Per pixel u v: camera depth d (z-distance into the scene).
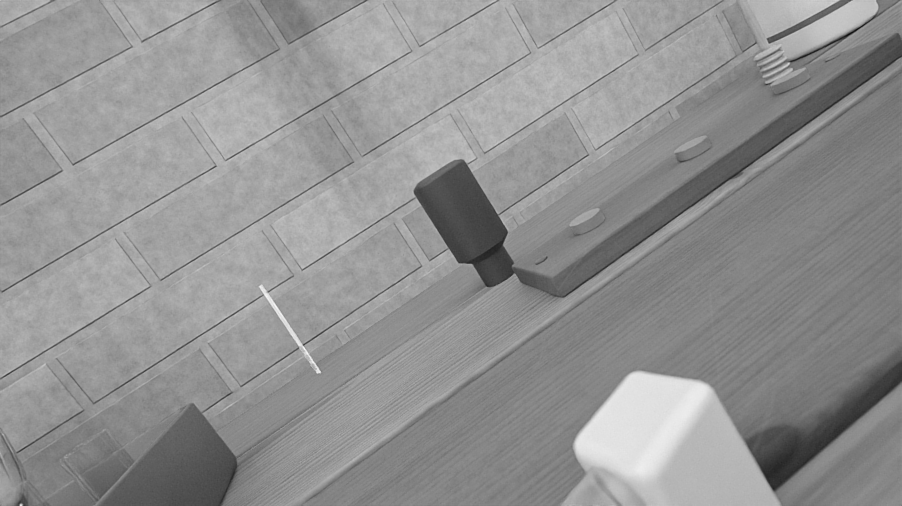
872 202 0.146
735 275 0.154
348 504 0.164
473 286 0.340
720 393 0.112
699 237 0.196
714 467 0.071
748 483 0.074
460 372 0.212
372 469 0.178
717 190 0.232
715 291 0.152
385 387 0.253
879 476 0.076
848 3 0.366
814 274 0.131
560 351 0.176
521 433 0.143
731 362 0.119
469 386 0.194
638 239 0.226
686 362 0.129
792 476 0.085
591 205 0.355
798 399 0.098
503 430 0.150
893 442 0.079
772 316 0.125
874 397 0.094
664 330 0.149
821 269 0.131
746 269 0.153
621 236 0.224
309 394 0.332
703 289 0.157
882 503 0.072
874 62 0.249
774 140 0.239
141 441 0.267
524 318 0.227
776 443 0.092
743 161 0.236
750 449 0.094
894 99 0.208
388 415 0.216
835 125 0.220
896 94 0.212
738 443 0.074
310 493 0.192
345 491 0.174
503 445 0.143
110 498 0.169
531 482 0.121
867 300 0.111
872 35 0.329
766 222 0.174
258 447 0.288
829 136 0.212
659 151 0.388
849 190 0.161
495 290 0.298
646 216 0.227
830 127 0.221
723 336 0.130
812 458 0.092
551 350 0.181
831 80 0.244
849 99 0.241
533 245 0.347
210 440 0.259
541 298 0.238
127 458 0.265
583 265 0.221
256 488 0.228
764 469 0.090
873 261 0.122
